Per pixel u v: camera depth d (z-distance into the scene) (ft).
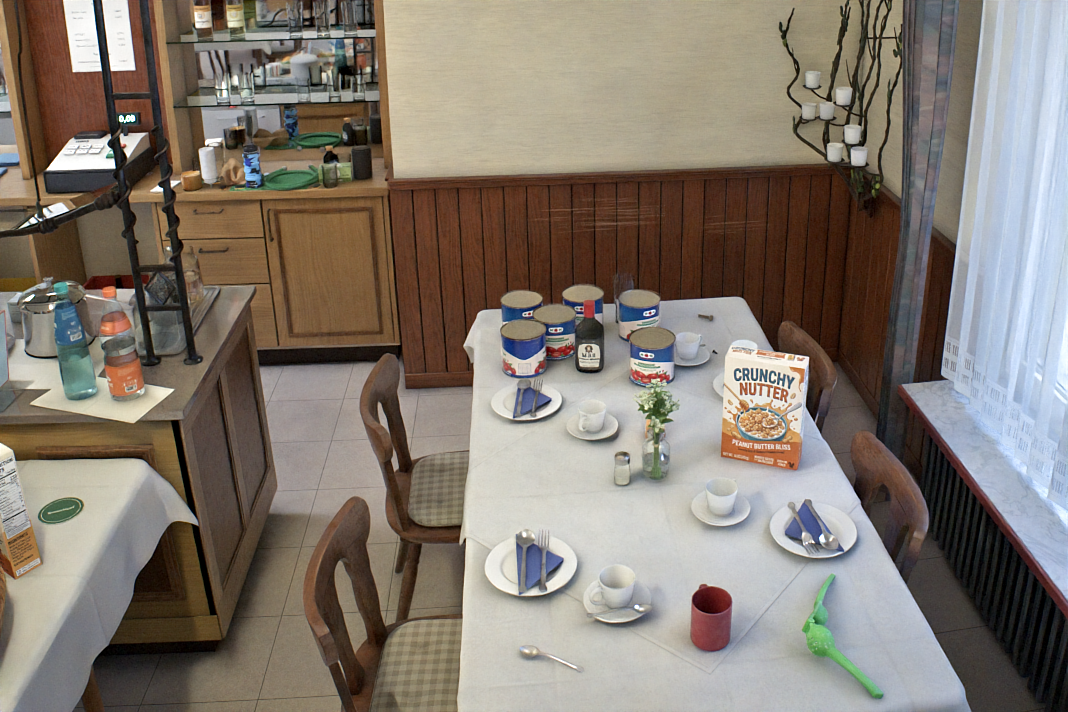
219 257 13.308
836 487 7.478
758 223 13.582
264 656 8.512
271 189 13.133
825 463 7.807
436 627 7.049
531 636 5.896
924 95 9.761
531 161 12.917
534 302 9.888
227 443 8.947
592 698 5.409
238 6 13.340
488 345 9.829
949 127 10.597
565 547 6.673
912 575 9.753
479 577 6.430
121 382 7.538
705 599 5.966
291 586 9.463
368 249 13.598
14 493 6.072
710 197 13.370
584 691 5.461
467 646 5.797
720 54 12.896
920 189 9.977
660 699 5.407
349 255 13.581
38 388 7.736
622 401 8.786
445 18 12.239
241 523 9.197
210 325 9.050
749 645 5.832
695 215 13.407
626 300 9.964
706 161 13.277
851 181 12.616
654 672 5.614
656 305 9.886
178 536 7.956
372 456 11.836
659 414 7.512
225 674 8.268
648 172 13.069
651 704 5.369
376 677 6.577
